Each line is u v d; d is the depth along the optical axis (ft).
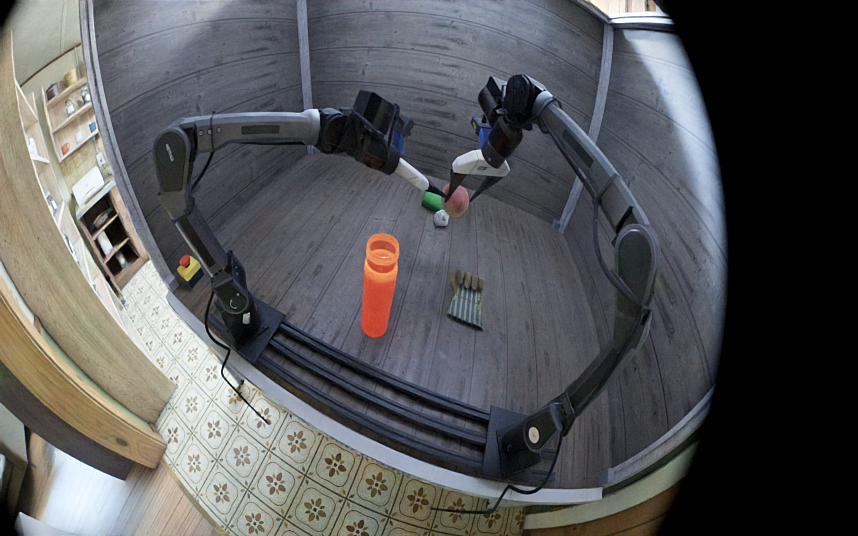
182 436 3.104
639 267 0.256
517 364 1.483
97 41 0.660
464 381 1.485
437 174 3.617
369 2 2.414
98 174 4.254
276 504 2.571
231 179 2.925
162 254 2.167
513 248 2.433
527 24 1.480
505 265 2.246
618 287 0.329
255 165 3.285
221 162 2.673
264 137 1.024
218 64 2.069
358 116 1.071
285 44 2.915
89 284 1.853
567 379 1.248
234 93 2.471
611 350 0.391
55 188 2.041
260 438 3.289
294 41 3.058
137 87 1.292
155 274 6.010
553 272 2.111
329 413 1.431
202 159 2.380
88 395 1.487
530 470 0.859
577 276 2.017
